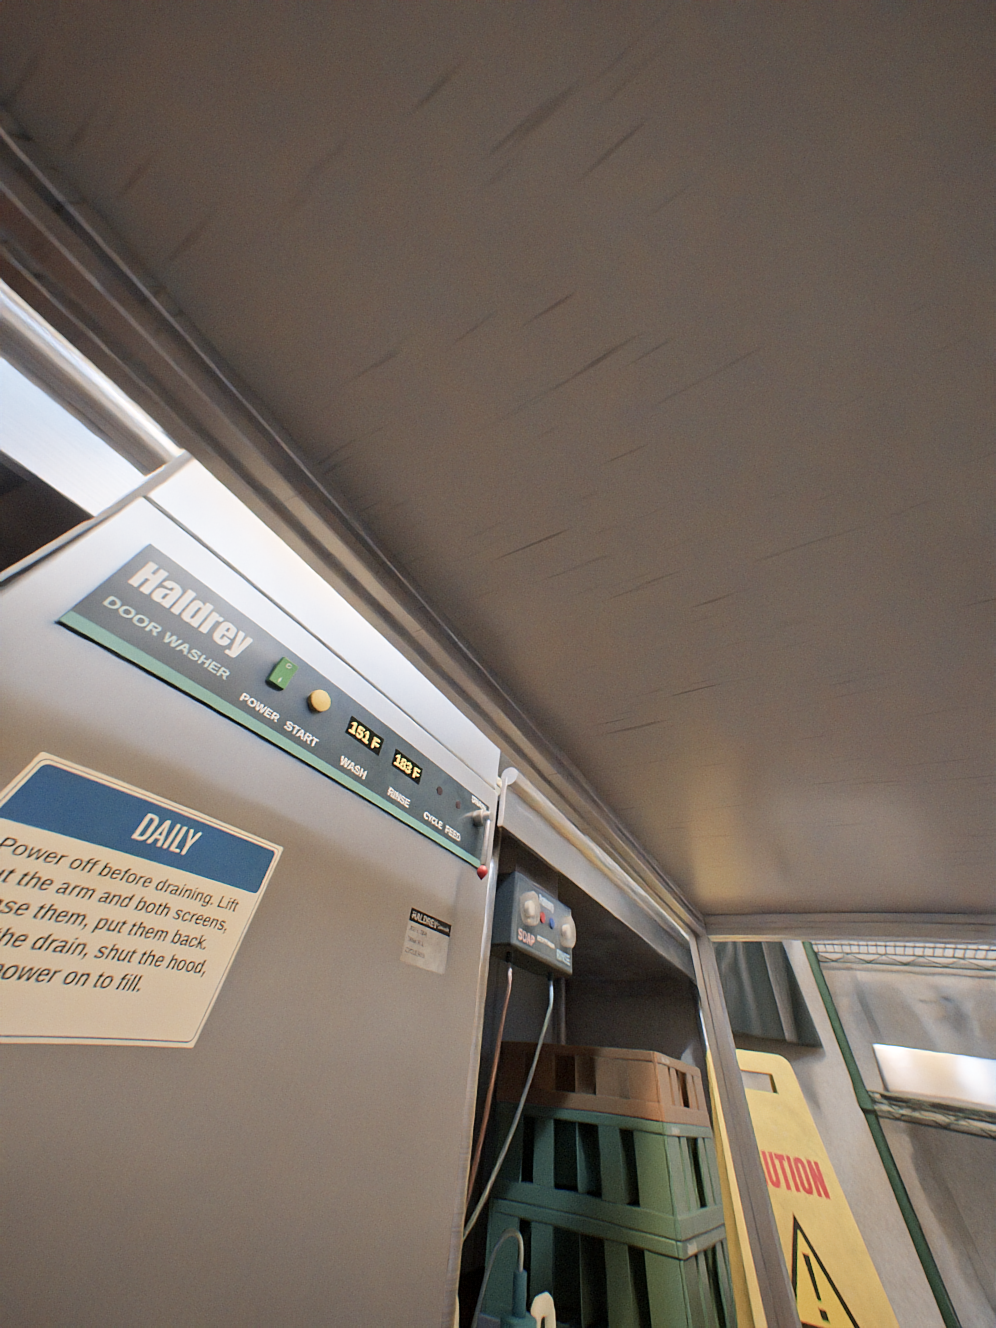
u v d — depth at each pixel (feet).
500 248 0.806
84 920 1.072
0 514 1.490
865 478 1.048
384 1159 1.546
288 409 1.020
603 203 0.762
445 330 0.893
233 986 1.283
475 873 2.353
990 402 0.938
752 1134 2.886
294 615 1.815
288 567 1.861
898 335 0.865
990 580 1.225
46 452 1.238
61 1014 1.017
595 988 6.879
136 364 0.886
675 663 1.529
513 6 0.654
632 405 0.963
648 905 4.519
